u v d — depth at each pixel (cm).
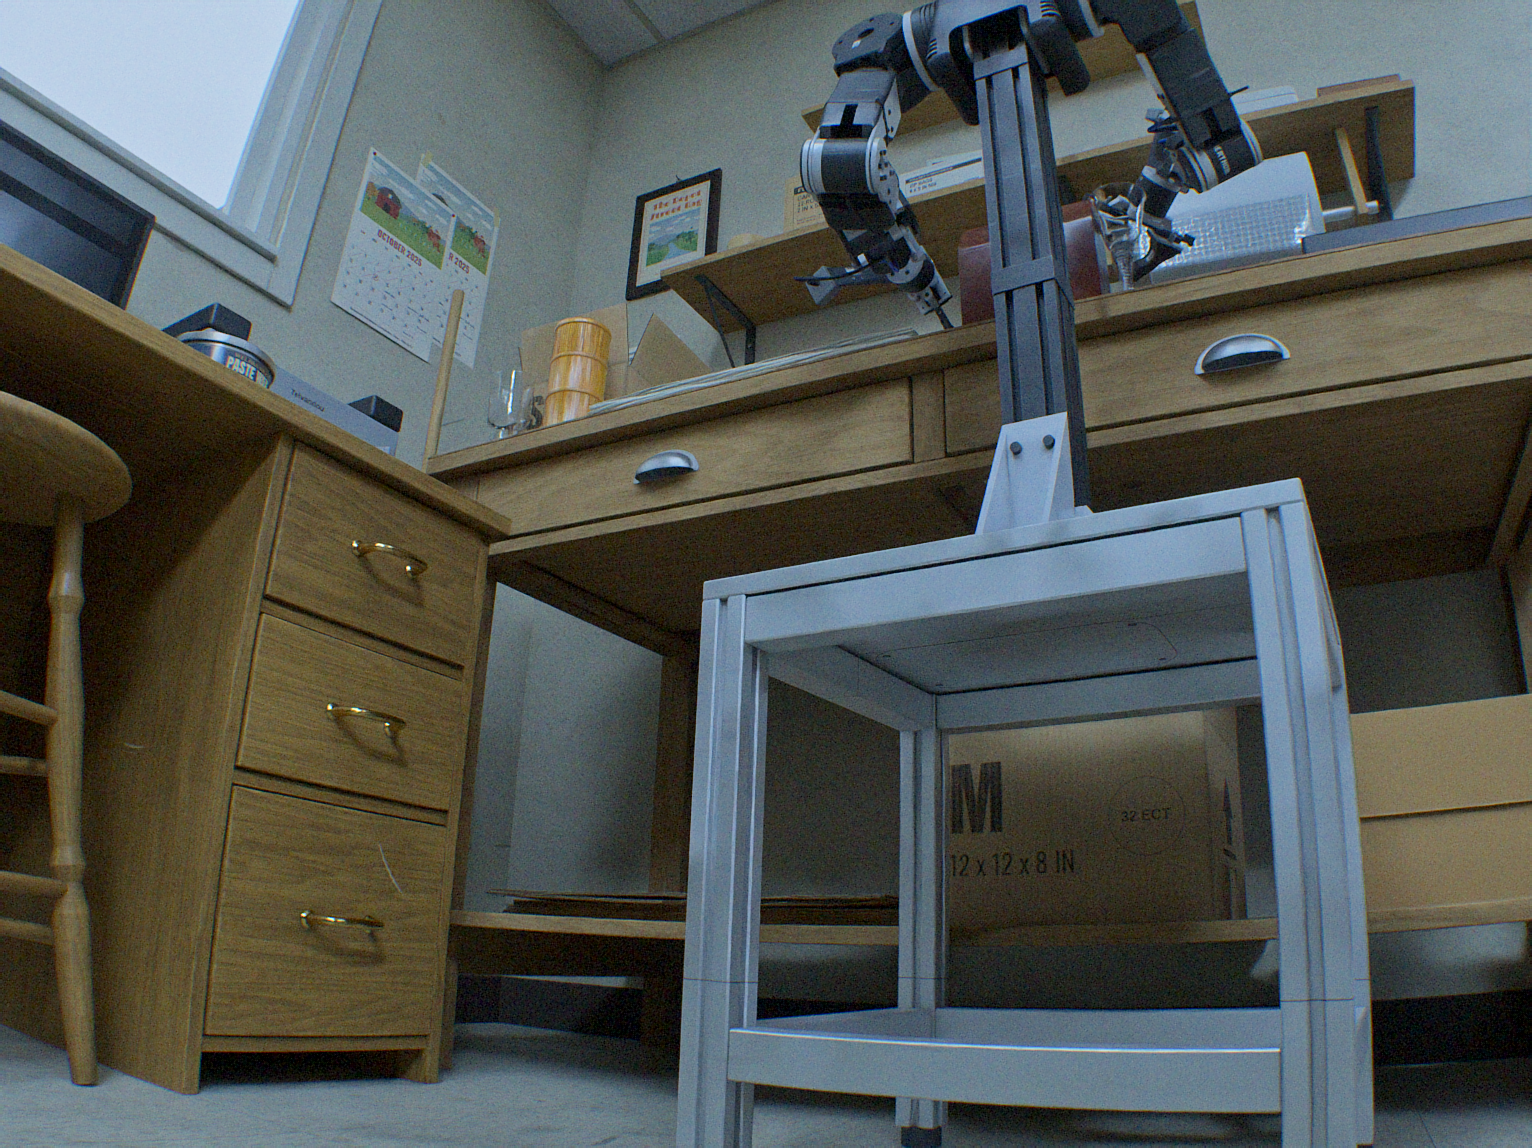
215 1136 77.9
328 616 120.1
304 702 115.3
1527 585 141.4
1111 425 116.2
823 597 78.6
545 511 152.9
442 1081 125.5
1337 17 195.1
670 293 259.1
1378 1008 141.3
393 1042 119.1
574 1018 206.7
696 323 251.6
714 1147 69.1
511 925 133.3
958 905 114.0
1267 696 59.7
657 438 146.9
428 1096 113.0
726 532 151.8
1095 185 187.8
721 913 74.7
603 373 161.8
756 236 219.2
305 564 118.0
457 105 243.4
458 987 207.1
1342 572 159.0
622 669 229.8
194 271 174.5
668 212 267.5
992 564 72.2
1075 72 108.4
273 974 105.4
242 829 105.4
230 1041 99.8
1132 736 110.1
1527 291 96.7
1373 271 103.9
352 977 114.7
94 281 139.8
